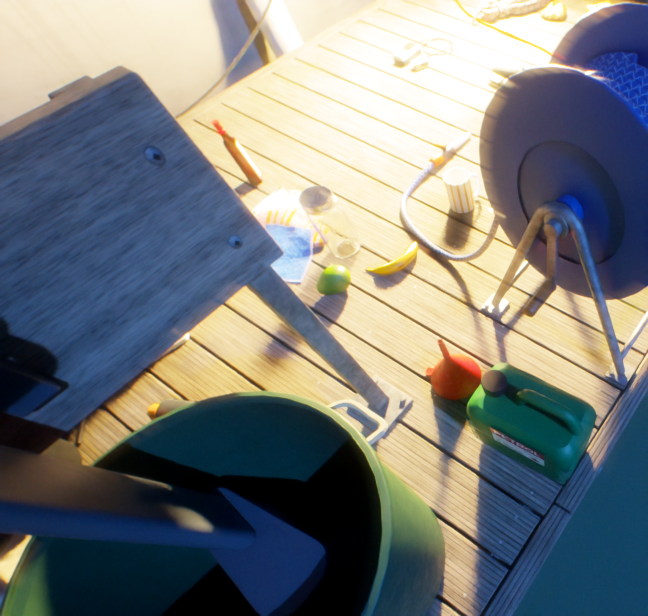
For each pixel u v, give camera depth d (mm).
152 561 535
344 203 1206
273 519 534
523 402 693
